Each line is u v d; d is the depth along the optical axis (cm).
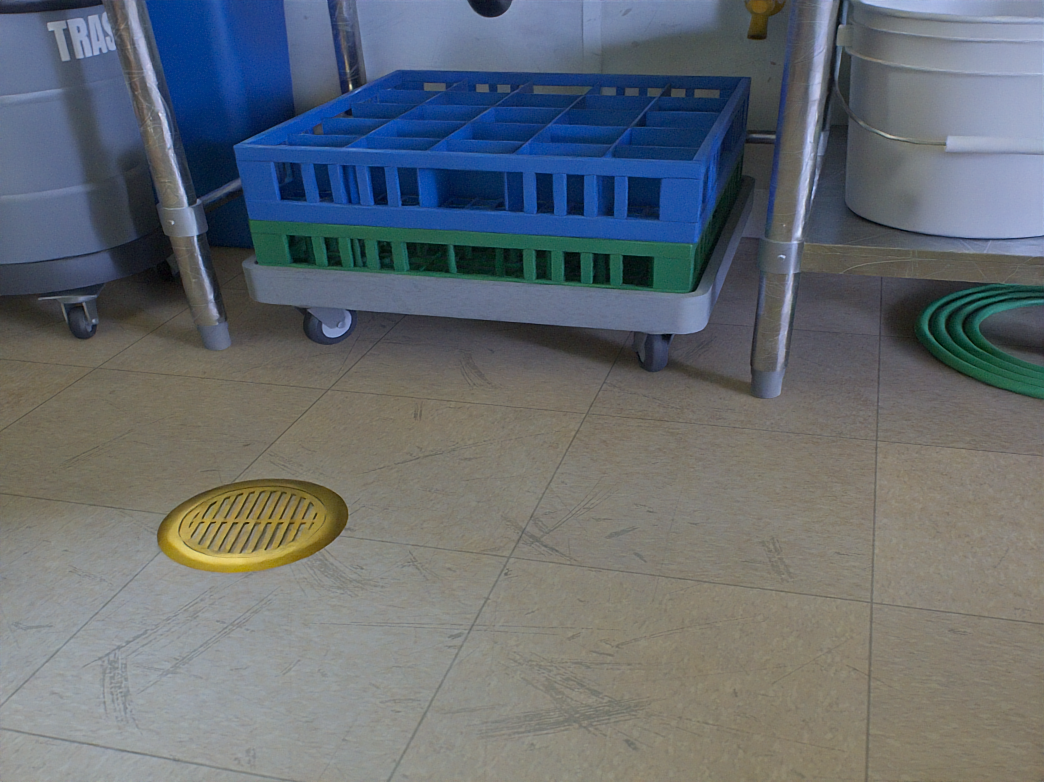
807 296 153.5
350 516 105.0
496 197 128.1
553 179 114.0
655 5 158.4
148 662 86.5
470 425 121.1
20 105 125.4
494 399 126.8
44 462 115.8
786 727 78.6
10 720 81.0
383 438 118.9
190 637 89.2
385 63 174.1
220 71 156.3
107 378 134.3
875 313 147.4
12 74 123.0
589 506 105.6
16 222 134.2
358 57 164.8
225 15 151.5
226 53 154.8
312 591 94.4
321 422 122.6
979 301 147.0
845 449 114.5
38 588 95.7
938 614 89.7
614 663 85.2
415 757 76.8
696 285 124.0
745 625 89.0
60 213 135.6
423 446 117.1
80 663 86.6
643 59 163.9
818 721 79.1
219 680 84.4
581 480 110.0
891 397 125.0
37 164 130.5
